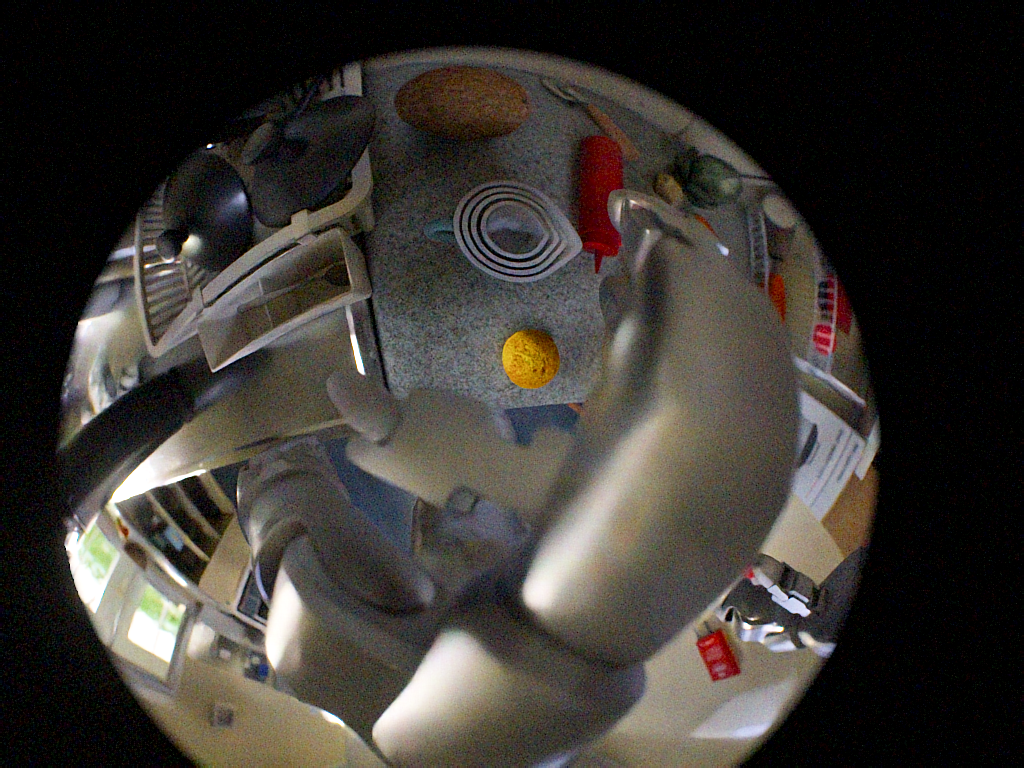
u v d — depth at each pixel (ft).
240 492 0.237
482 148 0.312
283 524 0.188
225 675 2.174
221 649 2.685
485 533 0.952
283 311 0.489
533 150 0.310
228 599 3.137
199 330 0.319
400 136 0.232
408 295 0.670
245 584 4.039
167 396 0.449
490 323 0.775
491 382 0.918
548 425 4.608
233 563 3.822
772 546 0.988
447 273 0.643
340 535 0.188
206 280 0.326
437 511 1.051
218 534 3.749
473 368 0.873
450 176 0.396
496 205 0.365
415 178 0.384
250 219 0.215
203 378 0.595
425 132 0.235
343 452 4.229
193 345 0.482
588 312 0.773
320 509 0.218
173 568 1.756
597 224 0.434
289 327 0.532
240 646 3.537
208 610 2.893
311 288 0.556
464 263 0.627
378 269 0.590
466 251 0.446
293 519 0.194
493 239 0.524
